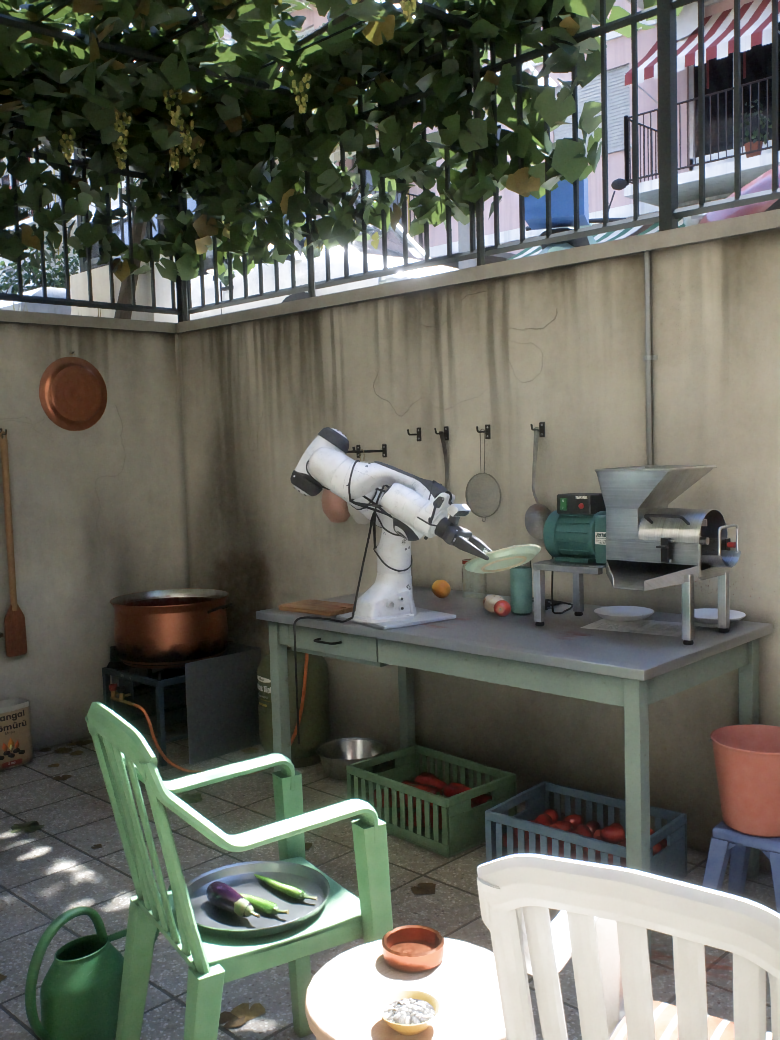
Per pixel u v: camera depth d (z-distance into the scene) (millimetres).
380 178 4065
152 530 4870
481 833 3273
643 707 2458
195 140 4669
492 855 3051
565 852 2869
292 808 2164
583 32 3365
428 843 3233
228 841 1706
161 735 4172
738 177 3030
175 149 4695
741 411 2957
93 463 4630
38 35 3824
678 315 3074
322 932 1856
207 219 4827
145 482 4832
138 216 4916
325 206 4242
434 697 3915
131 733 1689
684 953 1045
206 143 4721
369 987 1619
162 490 4903
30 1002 2135
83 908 2249
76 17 3661
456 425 3730
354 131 3984
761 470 2929
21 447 4379
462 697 3813
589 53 3409
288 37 3513
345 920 1882
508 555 2564
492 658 2771
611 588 3316
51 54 3921
